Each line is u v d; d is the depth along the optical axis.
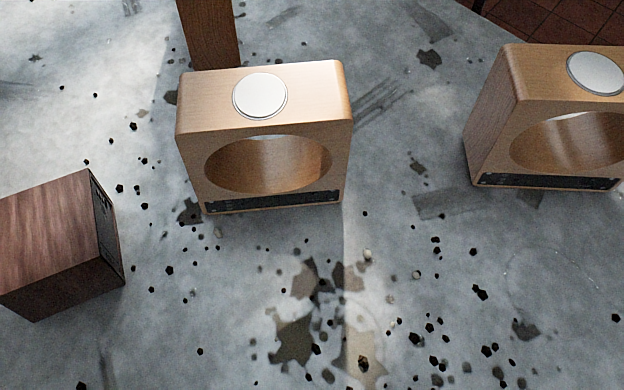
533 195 0.389
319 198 0.380
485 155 0.361
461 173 0.402
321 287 0.348
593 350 0.319
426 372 0.313
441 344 0.323
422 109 0.444
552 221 0.375
